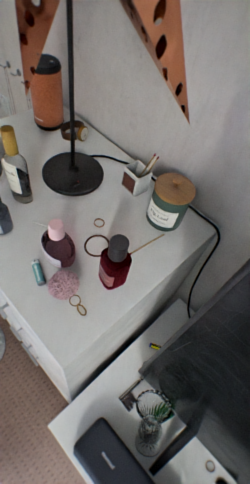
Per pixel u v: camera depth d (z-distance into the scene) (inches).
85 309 18.28
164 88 21.58
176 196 20.20
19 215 22.22
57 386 57.02
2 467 52.16
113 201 24.31
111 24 21.98
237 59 16.79
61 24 25.95
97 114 29.12
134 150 27.93
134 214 23.77
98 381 28.42
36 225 21.89
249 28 15.53
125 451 23.19
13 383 60.05
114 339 23.92
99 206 23.79
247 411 14.95
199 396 18.84
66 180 24.19
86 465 22.40
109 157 27.19
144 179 23.62
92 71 26.28
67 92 30.84
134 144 27.46
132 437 26.10
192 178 24.38
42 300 18.56
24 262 19.96
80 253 20.96
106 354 27.44
